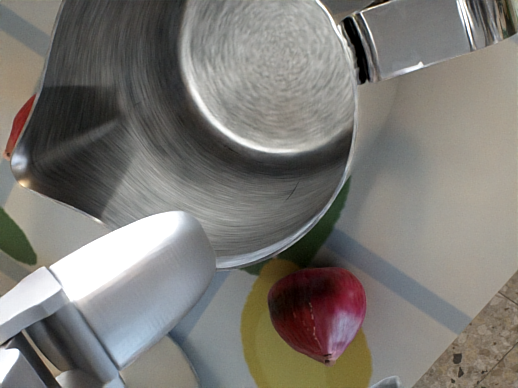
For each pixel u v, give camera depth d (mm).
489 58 277
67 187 225
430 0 182
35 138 221
